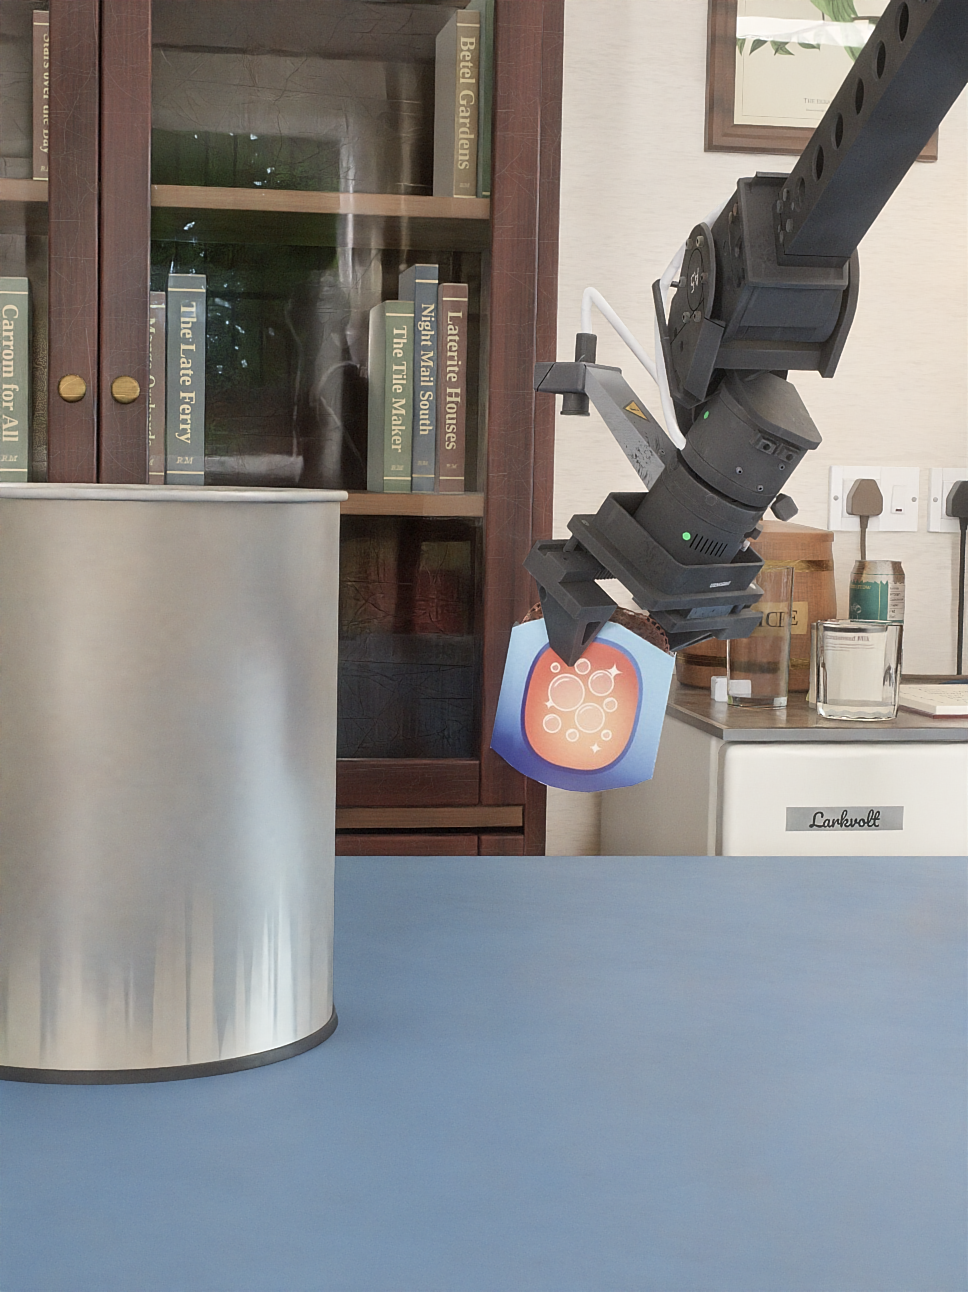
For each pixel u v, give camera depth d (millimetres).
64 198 1939
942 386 2480
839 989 1347
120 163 1945
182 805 1112
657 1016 1272
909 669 2502
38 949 1107
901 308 2464
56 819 1101
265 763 1140
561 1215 929
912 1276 866
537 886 1660
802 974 1386
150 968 1113
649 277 2411
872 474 2464
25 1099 1082
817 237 990
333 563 1196
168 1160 992
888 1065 1176
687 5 2392
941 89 875
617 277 2405
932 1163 1009
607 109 2387
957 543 2499
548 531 2061
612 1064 1167
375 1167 988
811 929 1523
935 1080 1148
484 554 2037
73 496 1083
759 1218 930
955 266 2471
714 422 1097
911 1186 976
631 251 2405
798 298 1027
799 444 1082
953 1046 1218
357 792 2030
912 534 2489
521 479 2031
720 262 1057
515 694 1167
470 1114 1072
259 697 1134
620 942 1469
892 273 2459
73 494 1083
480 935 1482
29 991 1110
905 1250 895
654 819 2151
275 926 1154
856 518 2465
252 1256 874
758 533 1137
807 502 2464
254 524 1123
